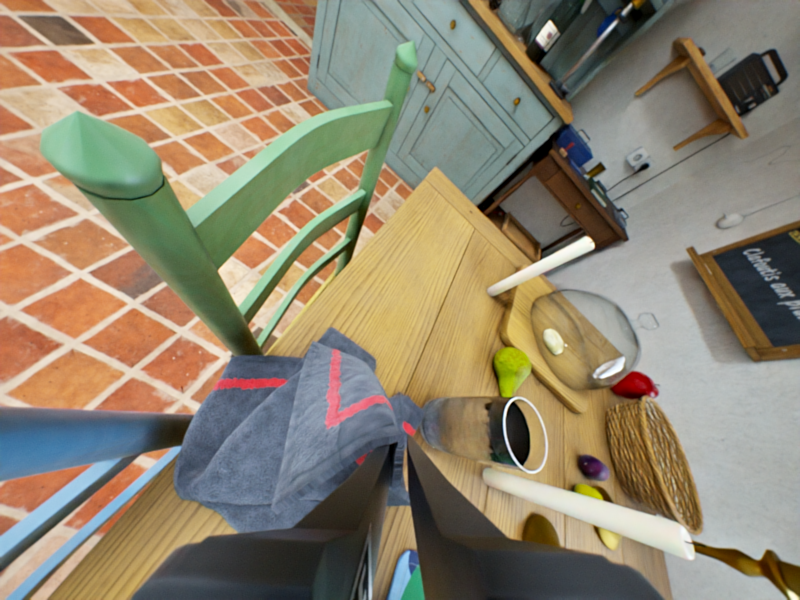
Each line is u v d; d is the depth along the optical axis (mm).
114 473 190
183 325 810
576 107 1449
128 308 756
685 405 843
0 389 584
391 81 289
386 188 1665
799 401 666
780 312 781
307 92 1617
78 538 224
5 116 777
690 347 930
